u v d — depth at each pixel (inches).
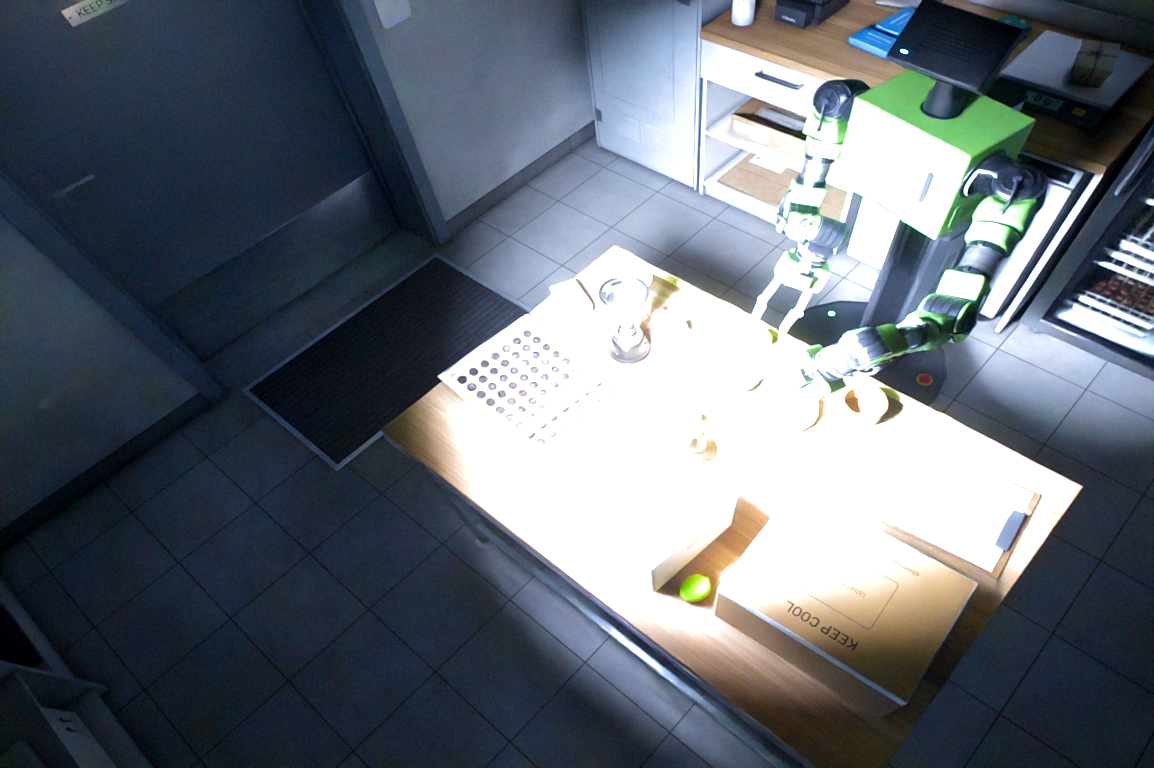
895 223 110.89
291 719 89.19
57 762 74.08
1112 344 101.02
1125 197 84.90
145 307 109.29
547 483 60.25
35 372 93.93
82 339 95.89
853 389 67.86
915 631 49.22
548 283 126.51
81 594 100.84
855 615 50.14
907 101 65.13
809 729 53.49
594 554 62.47
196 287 113.43
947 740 82.06
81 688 89.37
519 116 129.95
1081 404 104.60
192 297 113.93
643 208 135.18
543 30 122.32
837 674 50.78
